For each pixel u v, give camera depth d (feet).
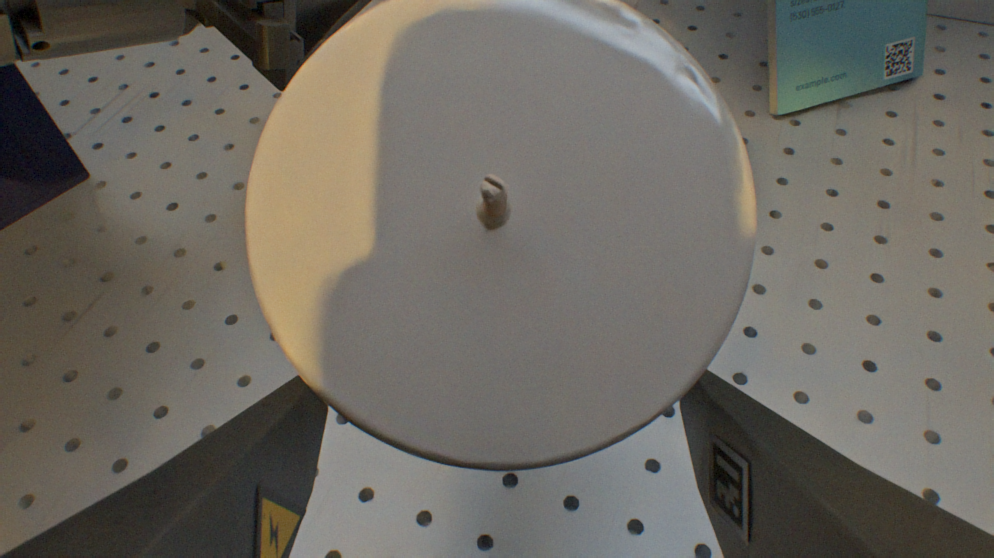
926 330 1.008
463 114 0.323
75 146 1.342
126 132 1.363
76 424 0.966
